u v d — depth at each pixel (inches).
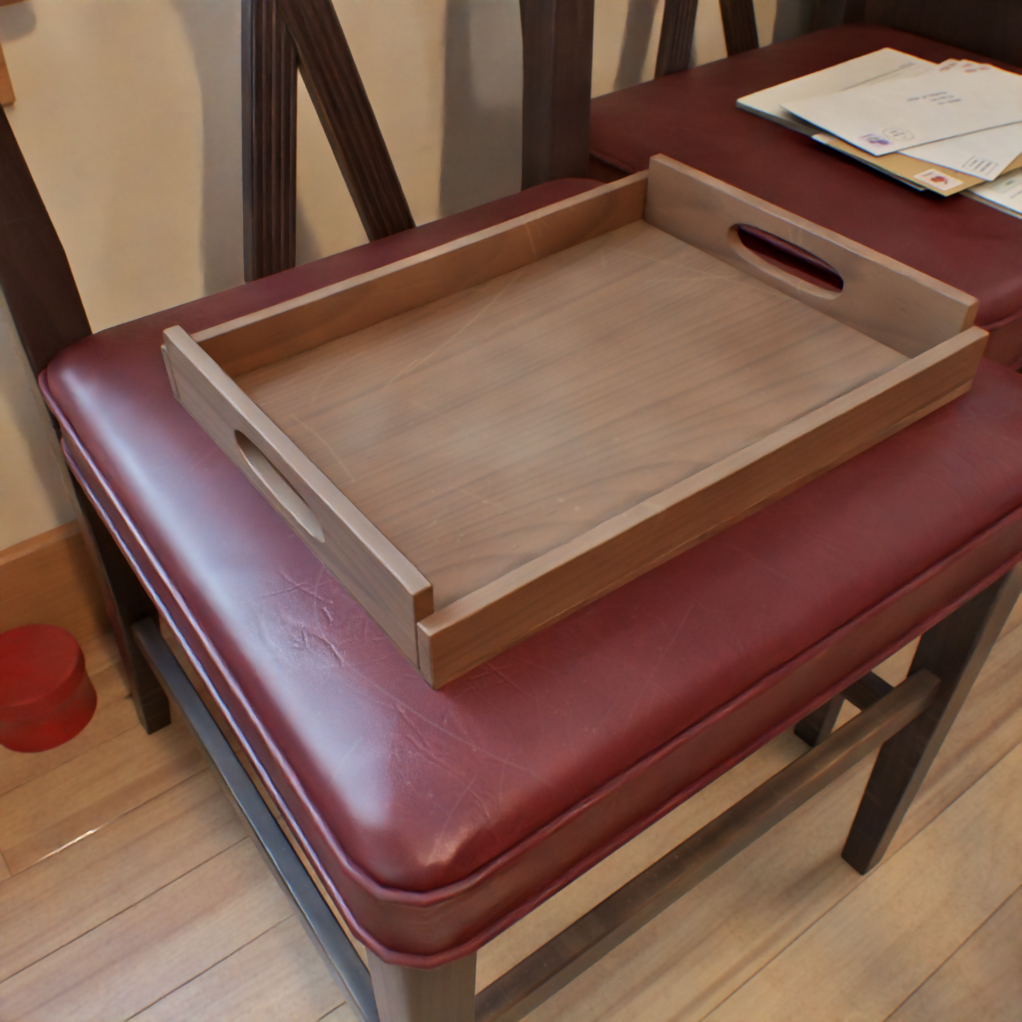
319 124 35.00
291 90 25.06
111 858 33.59
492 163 40.38
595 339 22.41
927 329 20.72
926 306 20.52
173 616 20.25
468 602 15.15
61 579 38.16
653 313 23.09
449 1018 17.50
